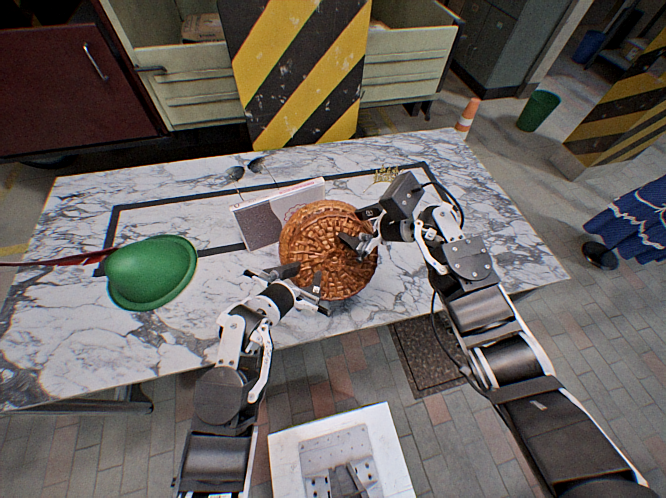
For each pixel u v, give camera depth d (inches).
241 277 29.73
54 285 28.49
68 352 24.99
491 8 88.88
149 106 50.27
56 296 27.85
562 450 8.36
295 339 26.35
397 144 43.12
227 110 50.41
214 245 31.83
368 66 50.23
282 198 26.50
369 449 28.78
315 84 37.11
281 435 29.52
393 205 15.70
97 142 52.69
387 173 39.42
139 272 25.32
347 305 28.39
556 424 8.99
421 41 48.85
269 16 29.60
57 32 38.38
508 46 87.36
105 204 34.64
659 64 57.14
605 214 56.89
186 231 32.78
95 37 39.93
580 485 7.43
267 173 38.61
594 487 7.23
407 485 27.56
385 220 18.73
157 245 27.80
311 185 26.98
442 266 14.59
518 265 31.70
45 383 23.54
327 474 25.49
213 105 49.01
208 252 31.29
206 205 35.07
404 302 28.77
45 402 22.99
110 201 34.94
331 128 43.62
